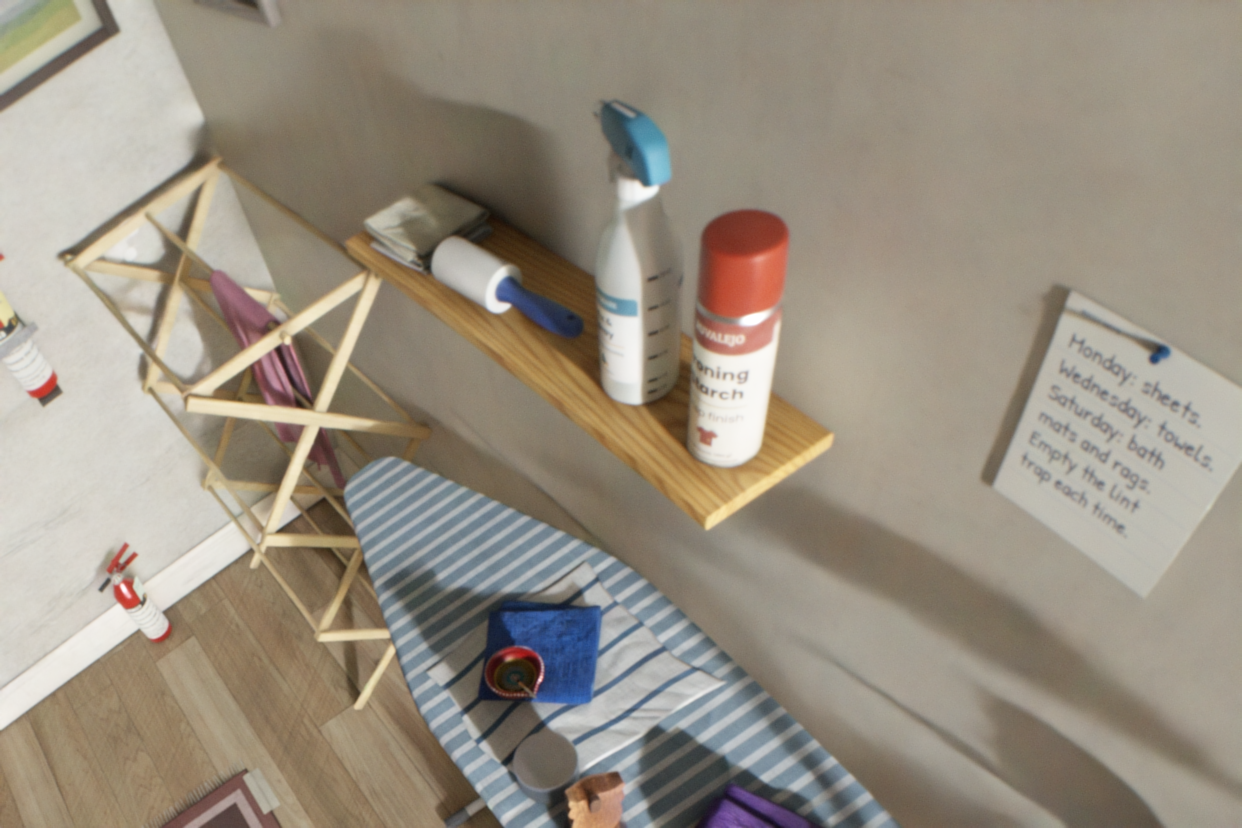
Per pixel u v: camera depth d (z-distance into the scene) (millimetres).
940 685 781
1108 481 486
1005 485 570
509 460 1428
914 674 809
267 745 2332
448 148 954
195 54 1419
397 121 1009
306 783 2244
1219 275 345
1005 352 503
